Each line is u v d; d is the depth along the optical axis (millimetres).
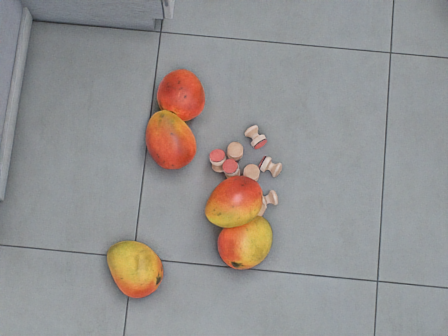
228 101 2575
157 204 2504
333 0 2648
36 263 2466
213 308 2436
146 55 2608
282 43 2617
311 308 2436
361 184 2517
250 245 2364
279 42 2617
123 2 2470
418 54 2608
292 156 2536
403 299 2441
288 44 2616
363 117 2563
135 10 2511
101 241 2480
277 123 2559
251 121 2561
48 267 2463
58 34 2624
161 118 2441
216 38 2621
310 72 2596
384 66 2600
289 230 2486
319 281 2453
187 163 2472
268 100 2576
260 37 2621
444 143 2545
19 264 2465
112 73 2596
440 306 2437
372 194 2510
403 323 2426
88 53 2610
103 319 2430
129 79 2591
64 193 2512
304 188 2515
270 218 2495
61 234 2485
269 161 2496
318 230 2486
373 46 2614
